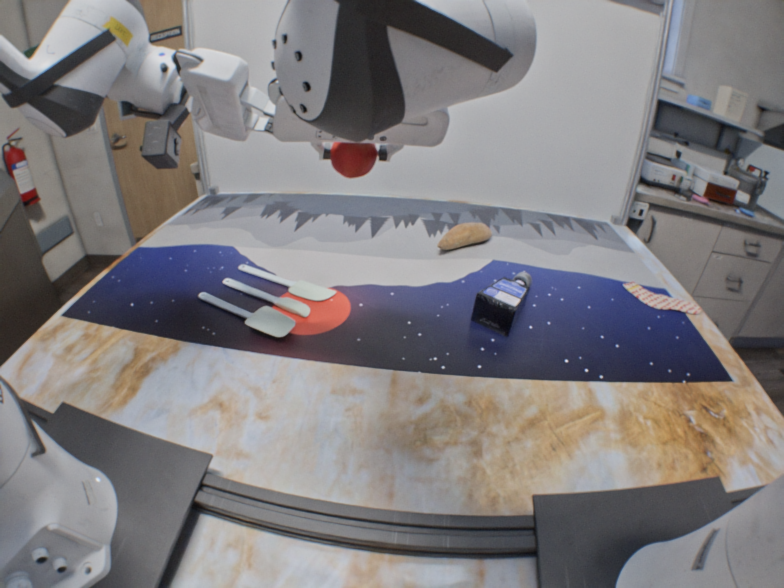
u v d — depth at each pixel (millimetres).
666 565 194
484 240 914
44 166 1777
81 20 219
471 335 625
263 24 909
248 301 697
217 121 435
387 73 150
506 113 999
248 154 1180
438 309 687
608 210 1117
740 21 1027
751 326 1482
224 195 1237
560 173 1078
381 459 427
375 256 852
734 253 1217
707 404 457
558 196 1125
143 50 316
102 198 2044
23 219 1153
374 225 999
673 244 1252
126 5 244
